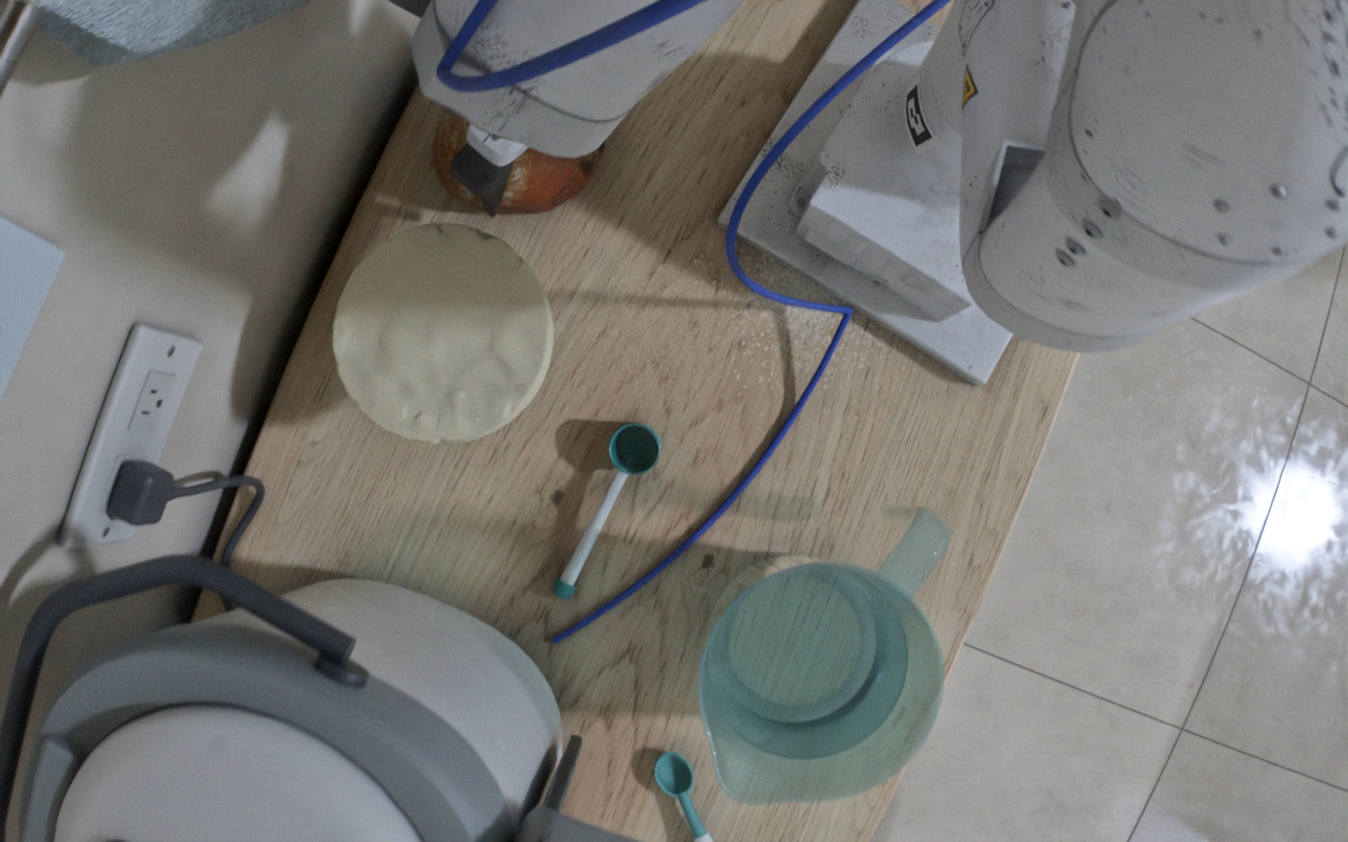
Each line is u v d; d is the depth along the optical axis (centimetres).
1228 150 16.9
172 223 45.7
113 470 47.6
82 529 46.3
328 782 34.9
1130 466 148.6
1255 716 147.0
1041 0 35.1
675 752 63.3
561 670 63.5
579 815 63.2
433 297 53.9
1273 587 147.8
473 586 63.7
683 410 64.0
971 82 37.8
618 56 27.6
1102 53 18.8
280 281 61.2
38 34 30.0
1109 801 146.7
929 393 64.0
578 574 62.9
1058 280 27.6
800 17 64.9
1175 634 147.6
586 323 64.3
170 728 35.0
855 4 64.9
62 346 40.3
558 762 58.4
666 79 64.8
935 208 55.0
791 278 64.2
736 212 43.7
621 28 19.7
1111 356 149.1
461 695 45.8
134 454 49.4
